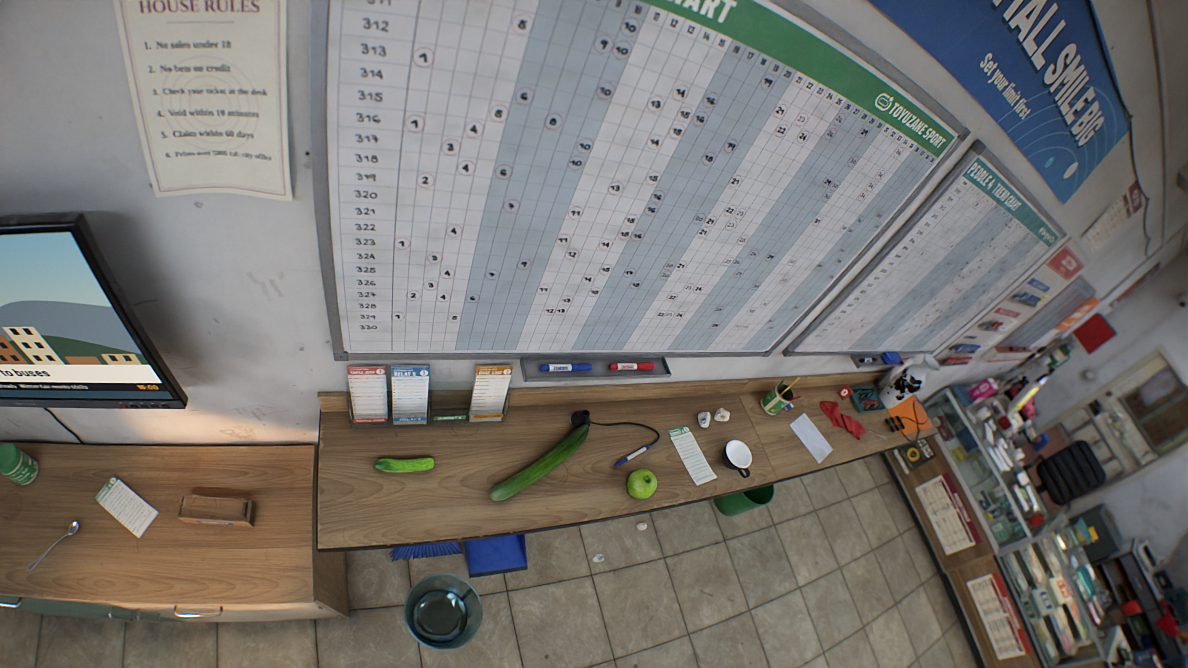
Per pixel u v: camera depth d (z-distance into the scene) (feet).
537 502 3.380
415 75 1.511
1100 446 14.393
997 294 4.799
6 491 2.181
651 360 3.729
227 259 1.969
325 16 1.214
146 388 1.953
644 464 3.910
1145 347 8.557
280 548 3.020
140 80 1.143
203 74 1.242
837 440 4.956
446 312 2.697
